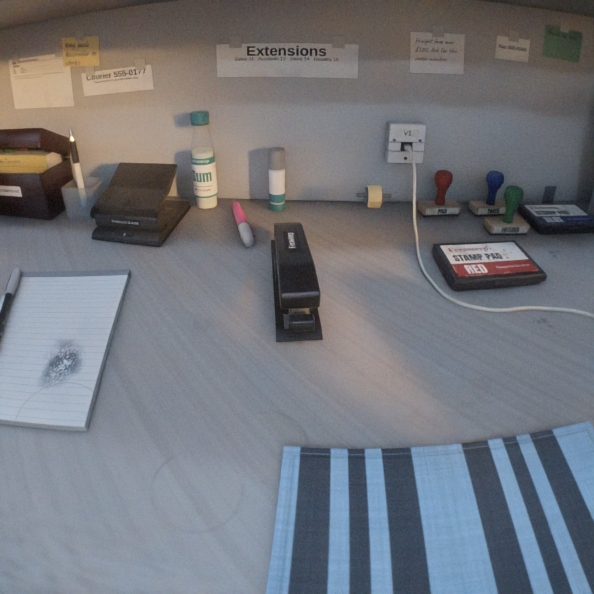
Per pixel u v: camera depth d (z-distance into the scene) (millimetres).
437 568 116
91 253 451
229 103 556
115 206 477
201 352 297
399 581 114
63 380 247
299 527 151
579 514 118
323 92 532
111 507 160
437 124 523
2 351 266
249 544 145
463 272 360
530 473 155
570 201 533
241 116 560
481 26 465
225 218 547
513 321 298
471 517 140
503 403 216
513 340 276
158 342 307
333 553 135
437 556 123
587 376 216
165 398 248
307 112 545
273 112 552
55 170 551
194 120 532
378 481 175
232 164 588
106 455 196
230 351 299
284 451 202
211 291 381
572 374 223
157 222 464
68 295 354
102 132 600
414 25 481
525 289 340
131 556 132
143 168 535
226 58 532
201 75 546
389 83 514
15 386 233
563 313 293
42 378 245
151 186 509
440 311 329
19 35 559
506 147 518
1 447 185
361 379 262
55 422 208
